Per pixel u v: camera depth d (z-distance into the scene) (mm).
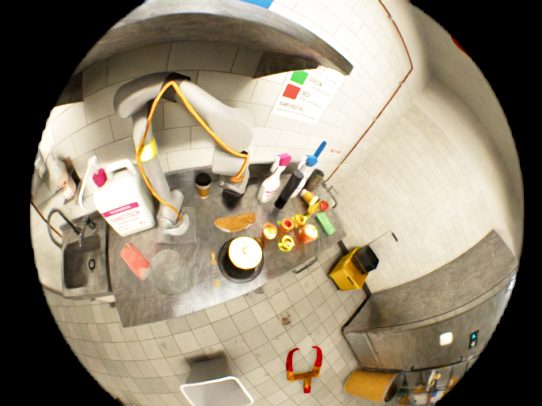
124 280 268
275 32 76
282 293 1338
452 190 640
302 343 1067
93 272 253
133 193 269
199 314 935
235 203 639
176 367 513
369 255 1469
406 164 1029
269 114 504
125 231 328
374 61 338
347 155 1052
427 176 861
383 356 669
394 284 1297
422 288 805
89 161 123
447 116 447
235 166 260
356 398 557
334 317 1341
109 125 169
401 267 1222
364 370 847
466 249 502
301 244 651
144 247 370
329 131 748
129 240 348
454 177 595
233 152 225
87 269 228
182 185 555
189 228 478
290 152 774
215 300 393
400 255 1233
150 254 371
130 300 246
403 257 1200
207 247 484
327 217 825
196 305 357
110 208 228
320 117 624
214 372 488
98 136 155
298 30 73
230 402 309
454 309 266
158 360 469
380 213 1403
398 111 784
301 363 917
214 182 657
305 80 402
